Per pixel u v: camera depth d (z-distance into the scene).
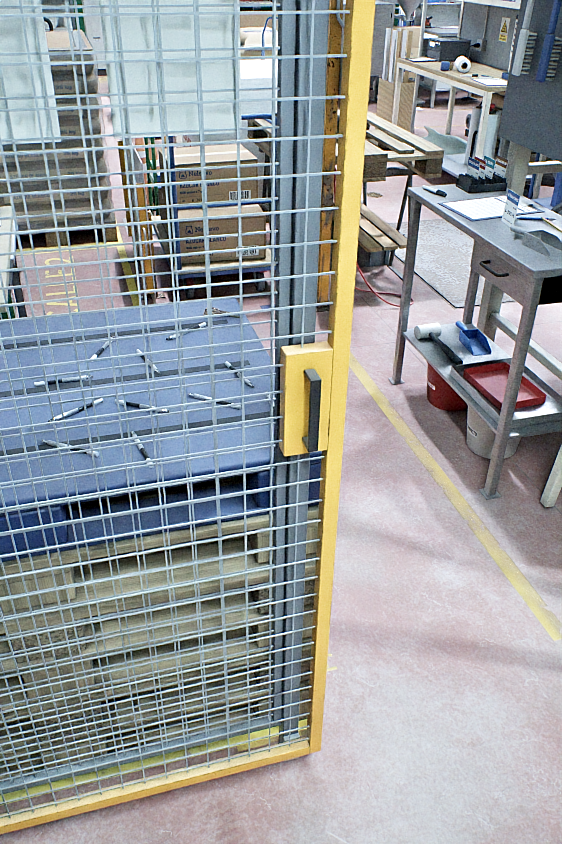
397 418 3.163
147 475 1.404
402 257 4.779
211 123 1.020
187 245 4.047
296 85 0.992
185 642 1.757
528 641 2.155
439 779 1.797
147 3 0.922
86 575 1.545
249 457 1.456
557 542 2.514
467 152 5.969
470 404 2.768
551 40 2.468
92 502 1.773
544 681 2.039
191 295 4.156
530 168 3.008
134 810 1.726
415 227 3.011
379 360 3.602
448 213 2.674
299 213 1.081
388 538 2.524
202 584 1.556
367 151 3.864
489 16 6.015
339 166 1.031
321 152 1.041
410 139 4.111
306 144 1.029
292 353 1.158
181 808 1.731
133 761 1.698
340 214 1.054
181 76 0.978
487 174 2.920
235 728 1.753
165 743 1.719
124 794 1.666
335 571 2.389
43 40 0.913
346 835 1.682
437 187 2.959
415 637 2.164
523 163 2.970
